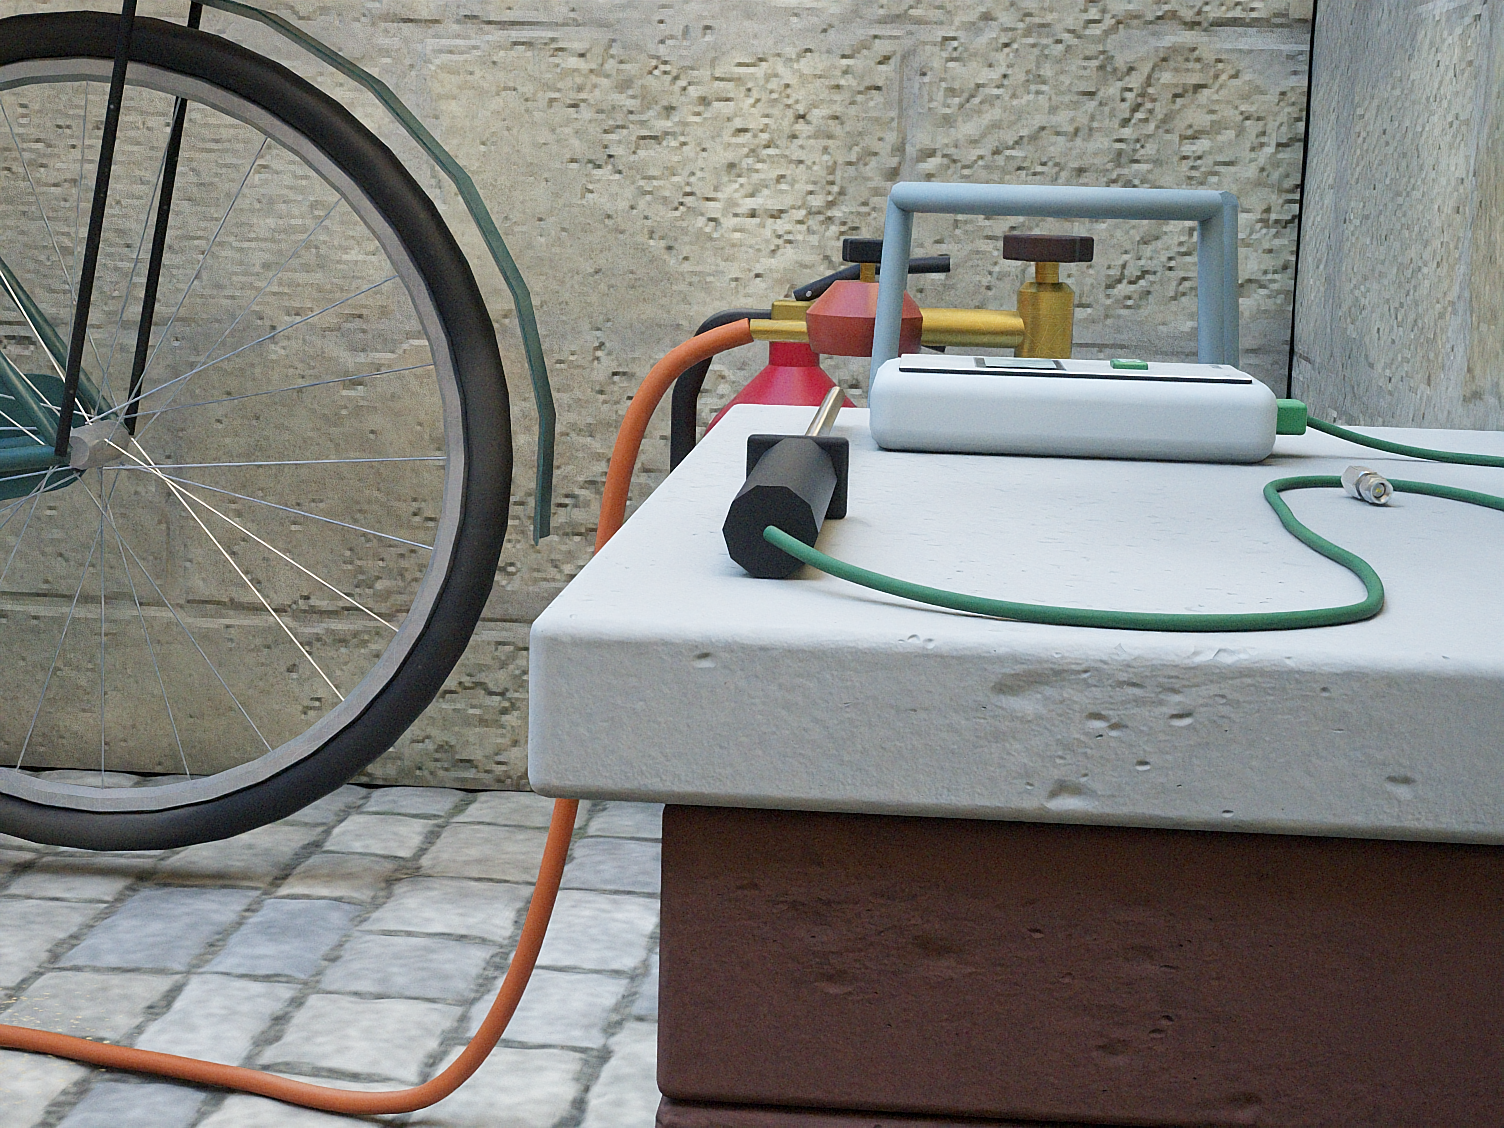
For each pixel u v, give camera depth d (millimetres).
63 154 2109
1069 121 2030
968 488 738
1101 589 560
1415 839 500
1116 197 1158
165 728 2196
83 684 2196
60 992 1618
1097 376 823
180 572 2170
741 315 1931
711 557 591
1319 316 1909
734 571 571
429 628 1811
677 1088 532
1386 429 962
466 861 1952
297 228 2101
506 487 1790
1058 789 502
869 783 506
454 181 1748
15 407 1890
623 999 1646
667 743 508
